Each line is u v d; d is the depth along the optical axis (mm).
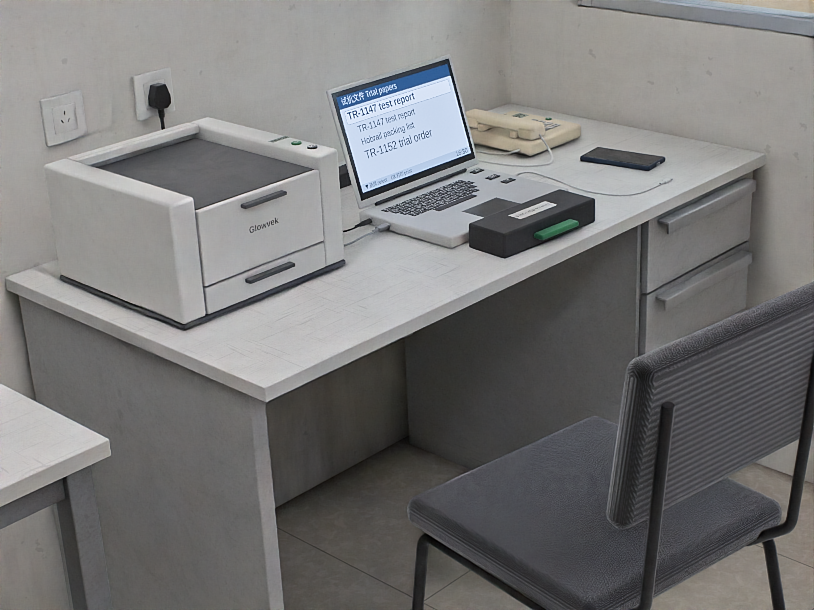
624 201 2756
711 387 1932
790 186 3003
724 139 3079
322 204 2428
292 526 3131
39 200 2555
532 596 2127
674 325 2920
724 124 3067
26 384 2632
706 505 2275
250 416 2145
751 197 3023
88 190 2337
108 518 2566
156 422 2342
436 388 3319
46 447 1875
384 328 2253
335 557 3011
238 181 2361
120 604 2640
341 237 2481
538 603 2124
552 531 2224
